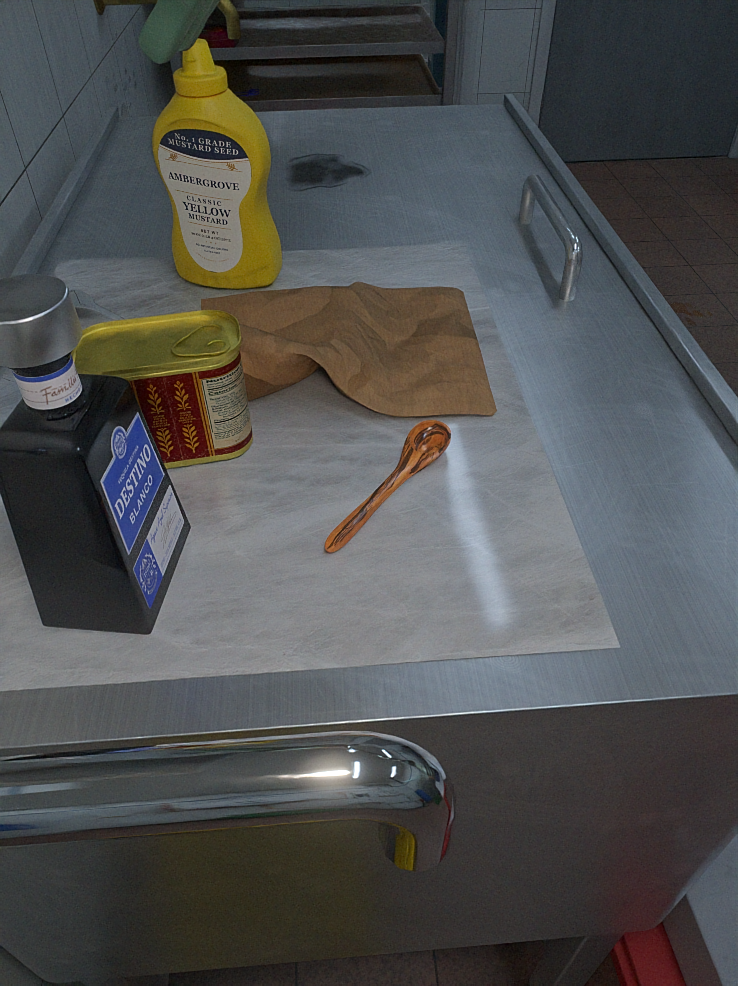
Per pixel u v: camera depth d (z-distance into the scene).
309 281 0.672
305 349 0.488
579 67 3.026
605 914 0.615
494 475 0.479
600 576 0.418
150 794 0.168
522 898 0.570
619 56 3.009
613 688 0.366
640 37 2.966
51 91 0.974
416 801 0.176
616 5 2.882
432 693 0.365
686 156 3.313
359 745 0.177
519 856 0.506
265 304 0.602
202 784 0.170
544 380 0.557
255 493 0.469
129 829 0.170
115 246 0.730
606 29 2.937
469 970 1.045
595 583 0.413
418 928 0.603
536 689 0.366
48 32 0.976
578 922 0.625
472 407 0.522
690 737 0.401
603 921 0.629
